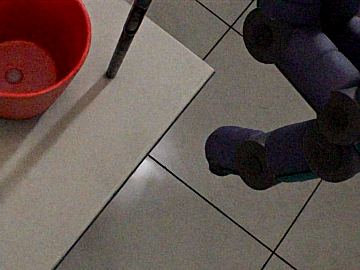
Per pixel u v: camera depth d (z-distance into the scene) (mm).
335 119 125
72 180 574
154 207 1524
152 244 1497
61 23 552
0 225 547
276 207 1597
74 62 529
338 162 135
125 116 603
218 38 1693
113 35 623
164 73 625
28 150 572
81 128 589
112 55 575
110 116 599
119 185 584
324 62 127
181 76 628
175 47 635
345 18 140
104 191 578
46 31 575
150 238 1500
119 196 1511
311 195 1629
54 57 591
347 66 127
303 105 1697
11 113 541
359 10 145
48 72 589
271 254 1559
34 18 565
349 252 1610
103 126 595
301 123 147
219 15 1714
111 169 585
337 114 125
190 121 1607
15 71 578
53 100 544
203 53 1670
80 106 595
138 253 1484
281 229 1584
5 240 545
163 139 1577
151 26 636
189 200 1549
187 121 1605
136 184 1529
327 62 127
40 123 582
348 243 1616
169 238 1511
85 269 1444
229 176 1591
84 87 601
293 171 147
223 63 1676
